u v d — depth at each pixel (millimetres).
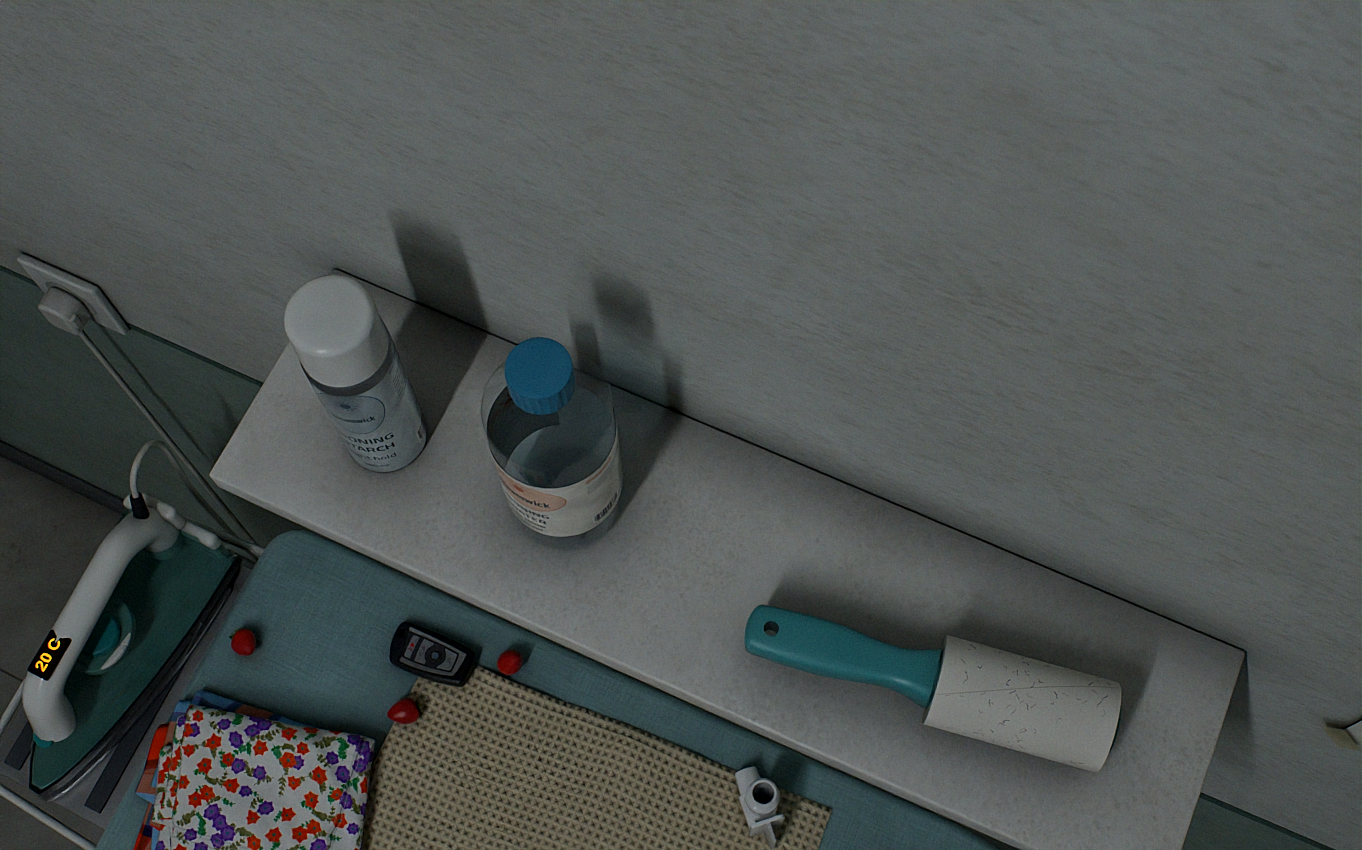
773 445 927
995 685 827
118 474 2065
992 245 627
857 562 908
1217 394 652
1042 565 910
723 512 920
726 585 902
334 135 808
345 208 890
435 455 933
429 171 797
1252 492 715
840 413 843
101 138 962
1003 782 858
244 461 931
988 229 618
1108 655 886
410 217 861
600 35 616
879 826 1317
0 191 1159
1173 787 857
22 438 2167
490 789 1327
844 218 660
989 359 714
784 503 922
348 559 1409
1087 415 720
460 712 1353
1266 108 484
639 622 893
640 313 841
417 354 959
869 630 892
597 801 1323
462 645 1361
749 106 615
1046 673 835
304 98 784
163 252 1114
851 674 848
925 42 531
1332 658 844
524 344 752
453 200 816
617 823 1316
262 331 1180
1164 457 724
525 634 1384
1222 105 493
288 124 821
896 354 751
